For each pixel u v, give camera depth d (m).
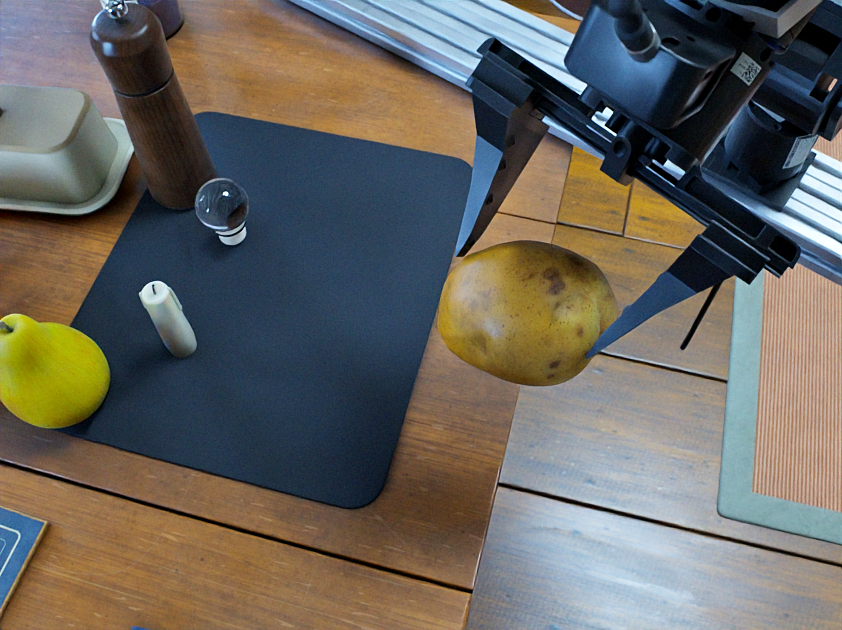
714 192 0.352
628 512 1.281
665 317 1.465
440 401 0.561
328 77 0.726
